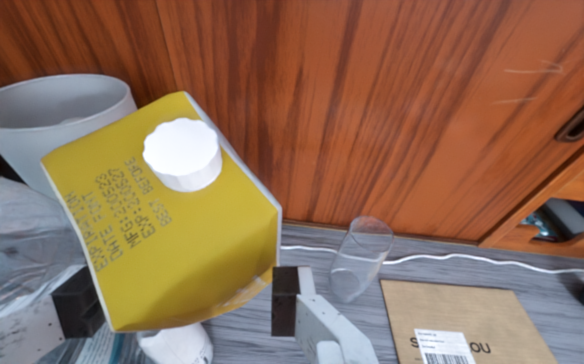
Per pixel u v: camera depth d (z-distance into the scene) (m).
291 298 0.076
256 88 0.308
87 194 0.073
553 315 0.398
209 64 0.293
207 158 0.068
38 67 0.330
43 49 0.313
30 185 0.251
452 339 0.357
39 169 0.229
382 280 0.416
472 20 0.242
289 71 0.290
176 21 0.265
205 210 0.071
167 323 0.070
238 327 0.351
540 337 0.368
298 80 0.297
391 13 0.243
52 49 0.312
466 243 0.482
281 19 0.255
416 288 0.410
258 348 0.334
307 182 0.413
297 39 0.266
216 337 0.340
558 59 0.258
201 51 0.284
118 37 0.295
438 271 0.441
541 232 0.495
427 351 0.343
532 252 0.481
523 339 0.364
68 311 0.075
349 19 0.250
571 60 0.258
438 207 0.427
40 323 0.071
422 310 0.384
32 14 0.286
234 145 0.373
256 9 0.251
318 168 0.390
